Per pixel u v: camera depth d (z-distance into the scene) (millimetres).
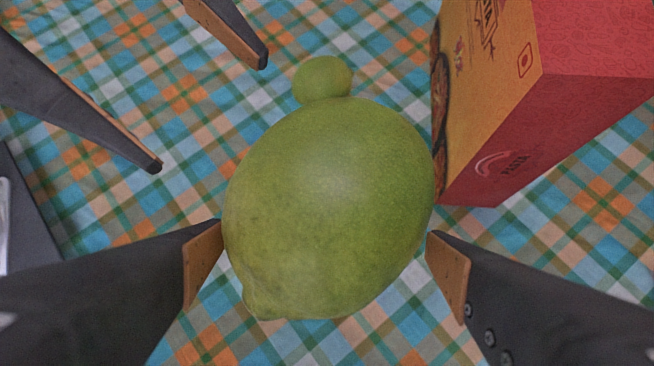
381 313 336
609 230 354
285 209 80
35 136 425
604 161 381
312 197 80
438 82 385
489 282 70
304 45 456
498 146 246
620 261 343
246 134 413
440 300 338
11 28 490
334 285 82
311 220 79
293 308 90
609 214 360
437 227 363
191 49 462
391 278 90
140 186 395
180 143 412
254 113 423
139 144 96
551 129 220
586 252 348
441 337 326
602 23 184
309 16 473
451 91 332
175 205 385
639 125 394
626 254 345
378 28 461
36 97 89
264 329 336
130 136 95
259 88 435
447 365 318
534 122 214
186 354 331
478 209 368
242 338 334
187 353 331
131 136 95
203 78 444
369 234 81
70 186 399
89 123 92
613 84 177
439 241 97
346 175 81
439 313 334
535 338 54
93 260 63
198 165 401
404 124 96
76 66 461
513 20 211
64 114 91
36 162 412
